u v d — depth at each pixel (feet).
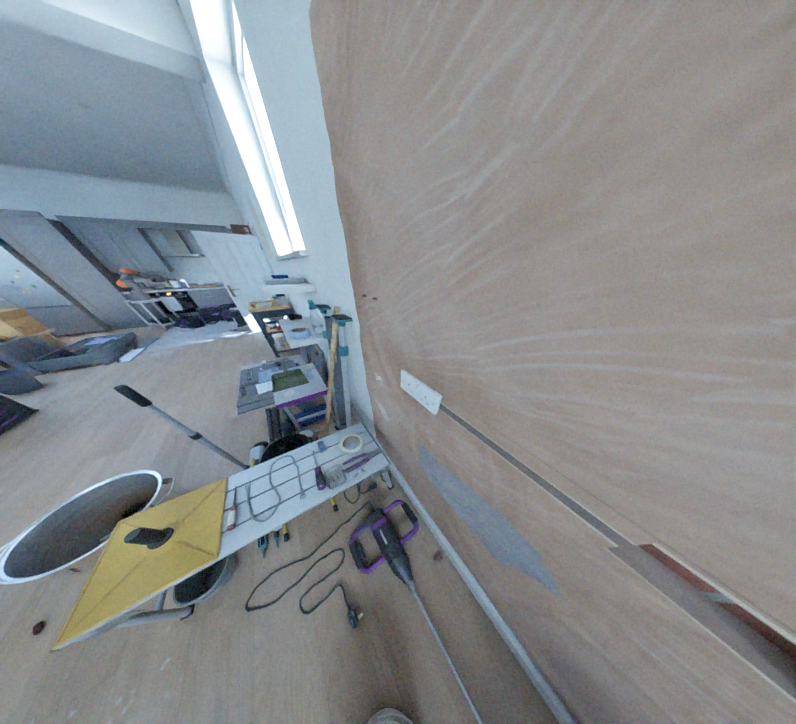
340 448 2.865
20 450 4.398
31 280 9.820
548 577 1.129
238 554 2.781
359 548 2.775
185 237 12.865
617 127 0.384
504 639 2.097
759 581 0.466
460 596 2.411
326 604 2.365
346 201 1.335
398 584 2.506
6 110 5.771
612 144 0.396
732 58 0.286
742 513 0.445
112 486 2.888
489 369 0.884
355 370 3.163
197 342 10.441
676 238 0.378
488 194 0.613
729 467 0.435
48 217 10.146
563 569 0.999
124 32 3.218
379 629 2.199
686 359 0.425
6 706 1.833
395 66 0.697
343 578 2.559
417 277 1.043
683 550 0.563
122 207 11.057
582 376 0.597
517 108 0.486
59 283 10.410
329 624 2.233
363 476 2.484
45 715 1.795
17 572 2.057
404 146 0.795
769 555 0.438
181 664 2.018
